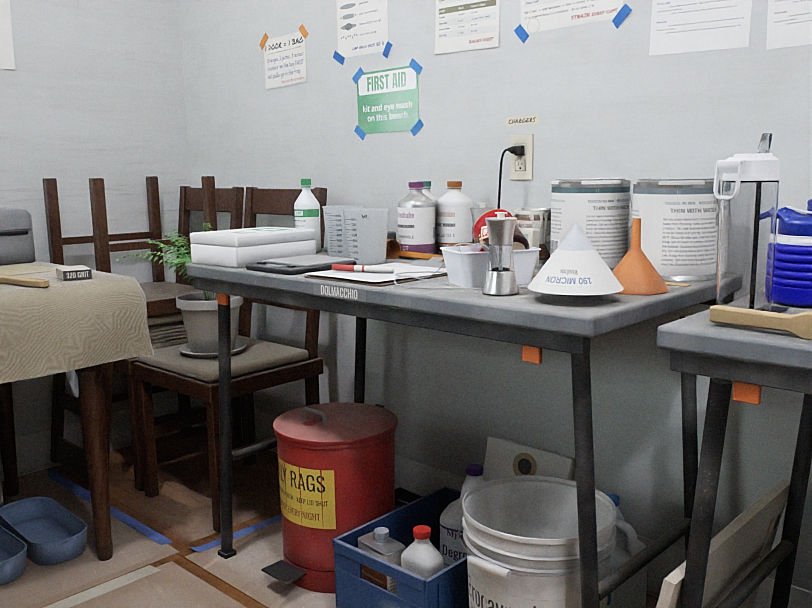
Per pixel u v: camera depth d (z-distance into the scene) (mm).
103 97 2806
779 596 1589
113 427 2953
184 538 2243
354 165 2446
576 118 1897
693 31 1678
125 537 2252
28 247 2351
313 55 2507
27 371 1811
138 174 2934
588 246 1310
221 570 2058
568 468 2005
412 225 1964
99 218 2391
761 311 1070
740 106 1634
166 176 3017
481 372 2207
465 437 2281
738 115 1639
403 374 2421
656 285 1396
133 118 2896
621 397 1915
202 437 3091
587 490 1341
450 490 2058
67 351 1870
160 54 2946
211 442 2230
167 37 2959
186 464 2809
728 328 1100
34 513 2381
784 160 1589
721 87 1655
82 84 2747
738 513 1753
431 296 1422
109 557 2123
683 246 1529
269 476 2688
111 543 2125
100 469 2070
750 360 1044
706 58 1668
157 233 2926
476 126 2105
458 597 1691
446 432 2330
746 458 1724
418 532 1681
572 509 1683
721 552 1336
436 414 2348
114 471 2752
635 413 1895
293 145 2634
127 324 1981
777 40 1567
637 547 1763
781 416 1661
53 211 2634
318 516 1906
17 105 2600
